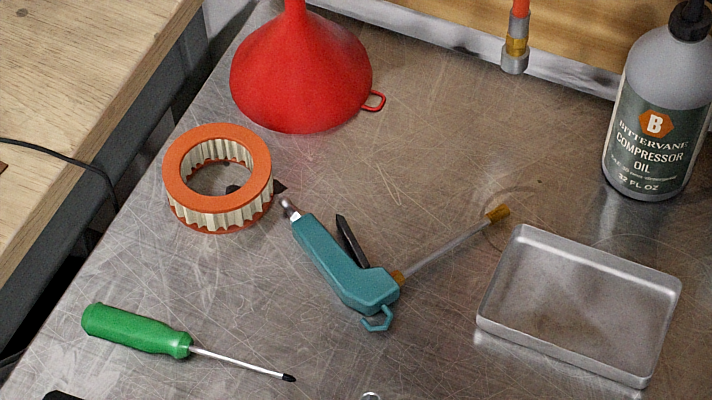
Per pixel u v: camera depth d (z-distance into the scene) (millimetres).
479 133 1243
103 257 1165
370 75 1275
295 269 1155
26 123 1256
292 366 1098
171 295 1141
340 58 1237
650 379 1069
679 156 1133
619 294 1135
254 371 1096
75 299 1140
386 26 1381
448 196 1200
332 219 1186
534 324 1118
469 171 1217
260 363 1100
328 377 1092
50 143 1242
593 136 1240
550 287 1140
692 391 1081
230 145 1207
